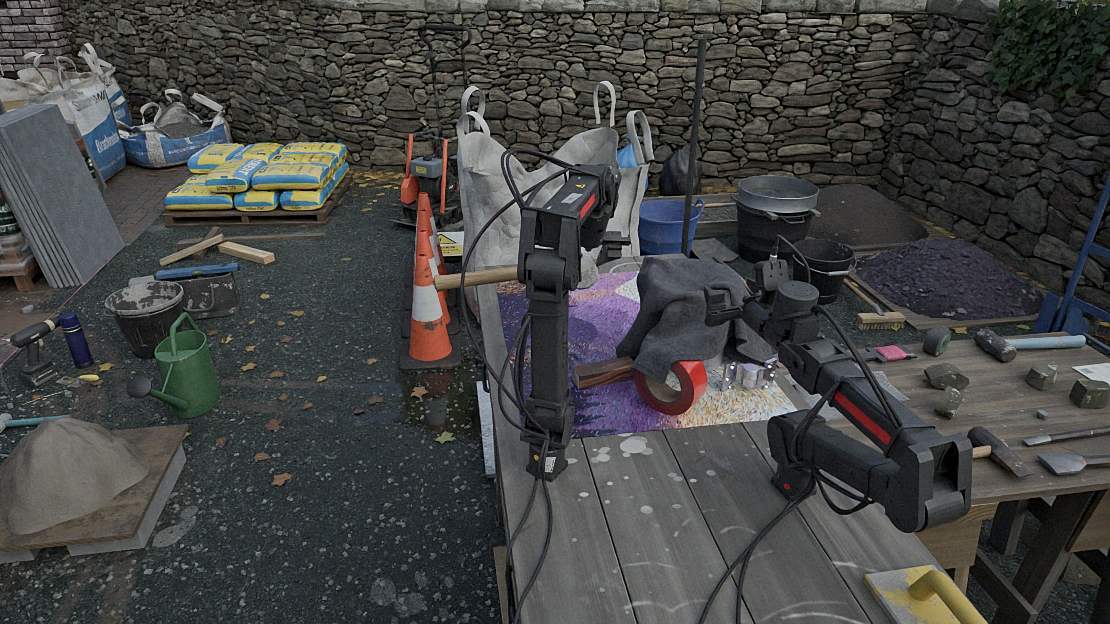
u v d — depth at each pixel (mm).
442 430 2776
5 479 2203
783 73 5270
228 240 4539
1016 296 3676
